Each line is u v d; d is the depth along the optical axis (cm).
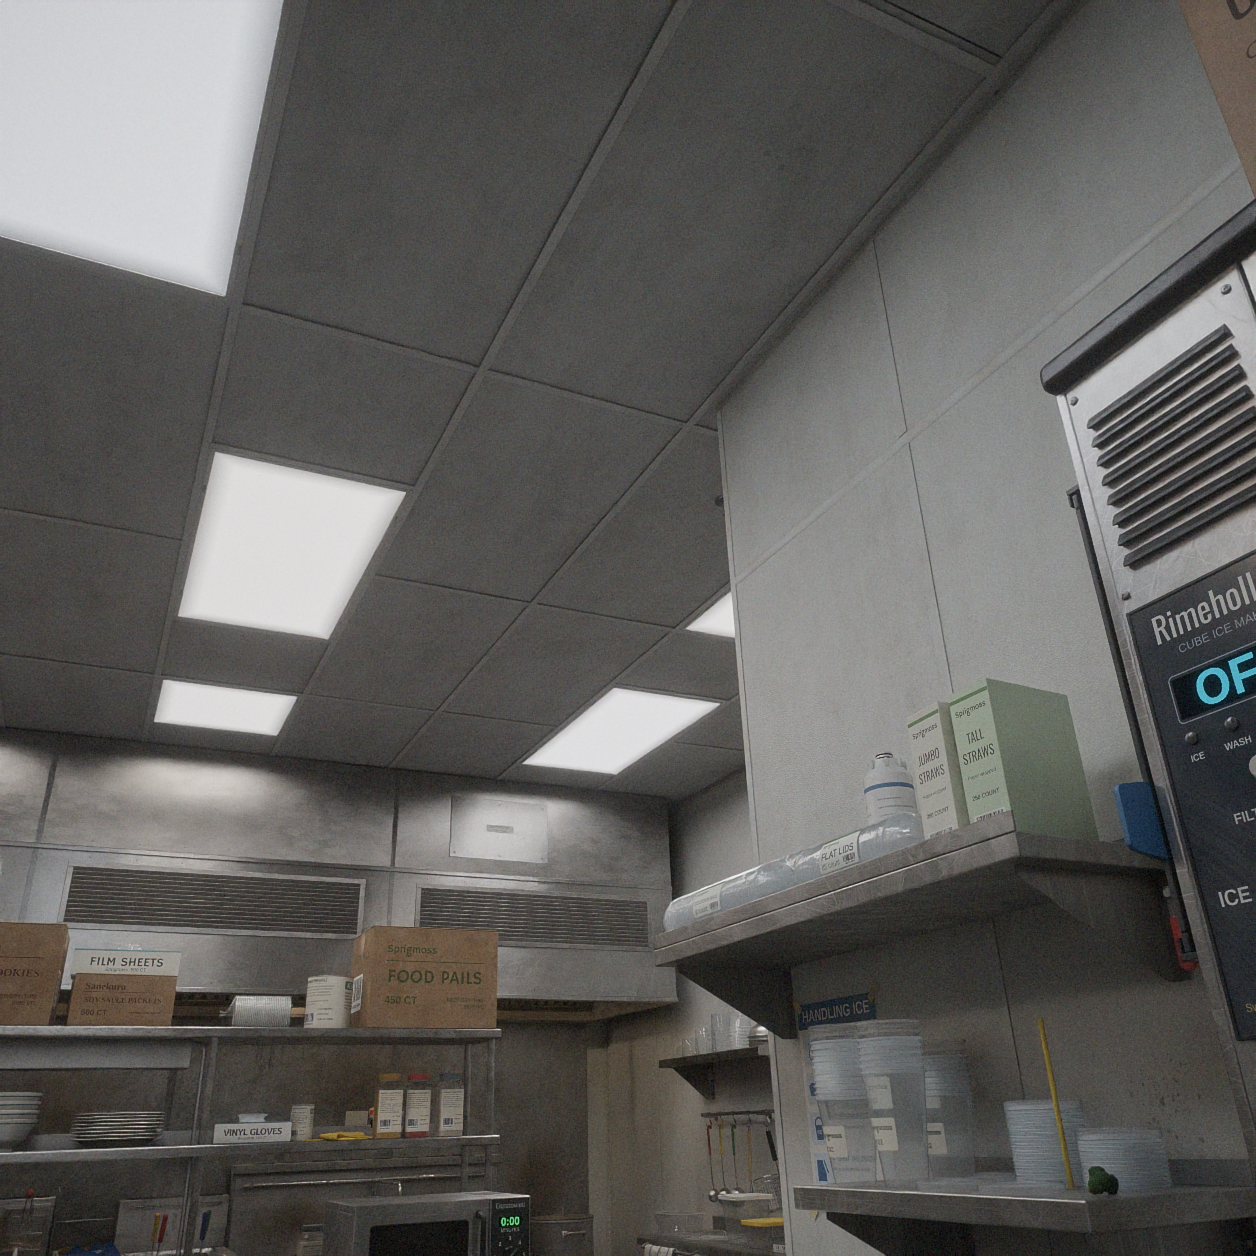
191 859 509.9
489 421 296.5
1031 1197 123.3
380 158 215.8
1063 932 159.6
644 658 447.5
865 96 206.1
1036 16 192.2
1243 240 91.4
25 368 270.4
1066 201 183.9
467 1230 298.6
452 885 559.3
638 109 207.2
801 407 252.4
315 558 362.2
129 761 515.6
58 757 502.8
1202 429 93.3
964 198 209.4
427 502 333.5
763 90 204.2
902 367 218.9
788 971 220.3
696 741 548.3
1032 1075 160.5
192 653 431.1
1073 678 165.7
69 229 229.1
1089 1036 152.6
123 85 198.4
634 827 620.4
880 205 229.8
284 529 344.4
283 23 188.0
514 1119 645.6
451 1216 298.2
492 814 585.2
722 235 237.1
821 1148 201.8
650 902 604.8
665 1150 602.6
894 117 210.6
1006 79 202.7
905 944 190.3
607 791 624.6
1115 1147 132.8
